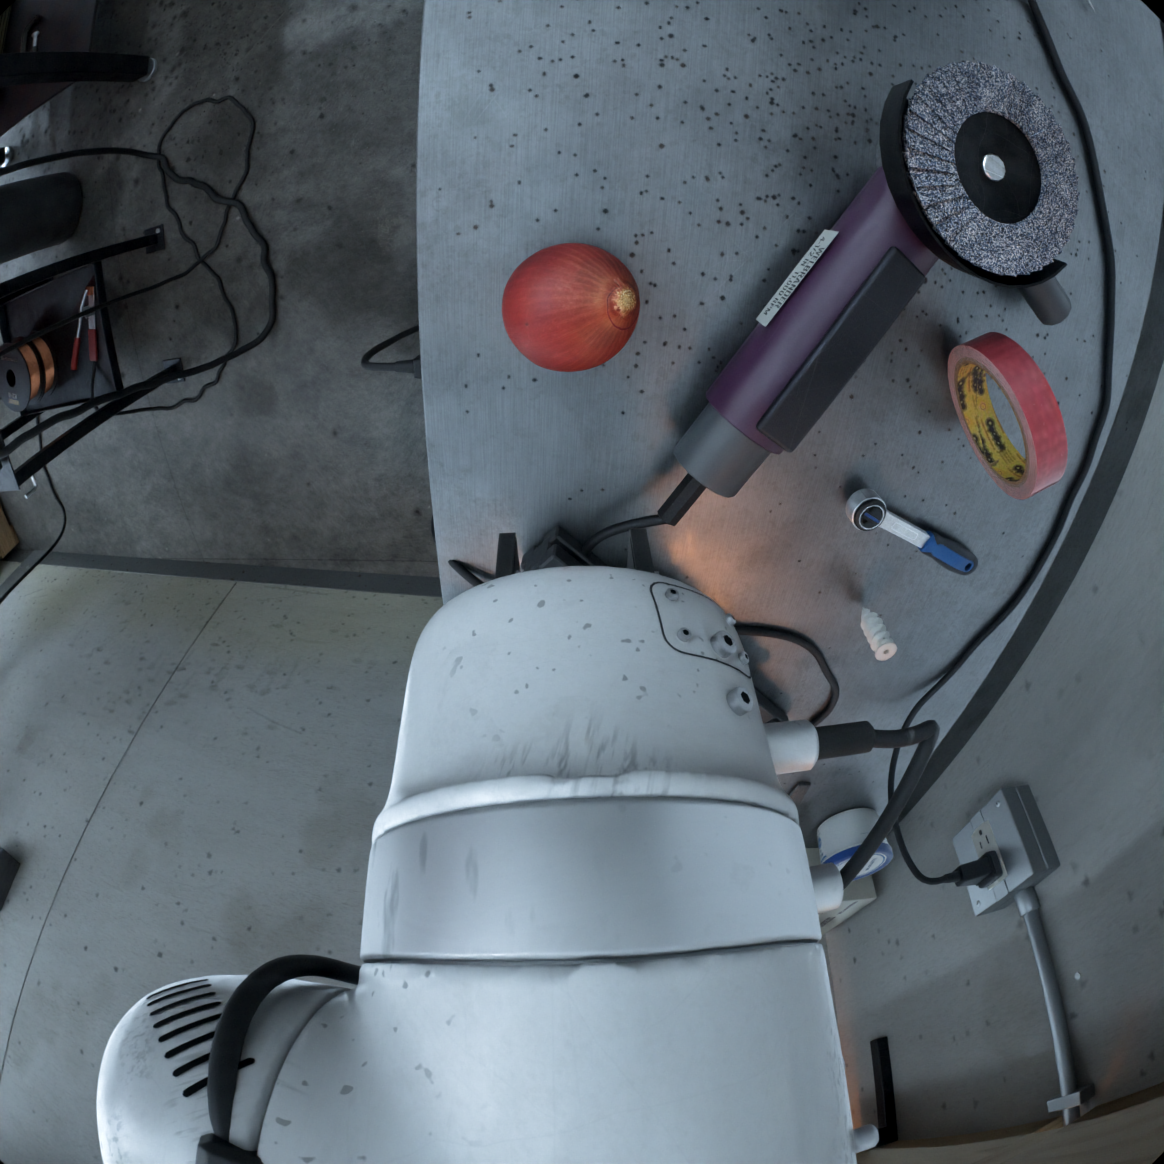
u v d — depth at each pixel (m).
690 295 0.298
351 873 0.881
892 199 0.209
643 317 0.308
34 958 0.539
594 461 0.370
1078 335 0.268
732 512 0.388
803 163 0.239
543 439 0.361
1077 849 0.337
